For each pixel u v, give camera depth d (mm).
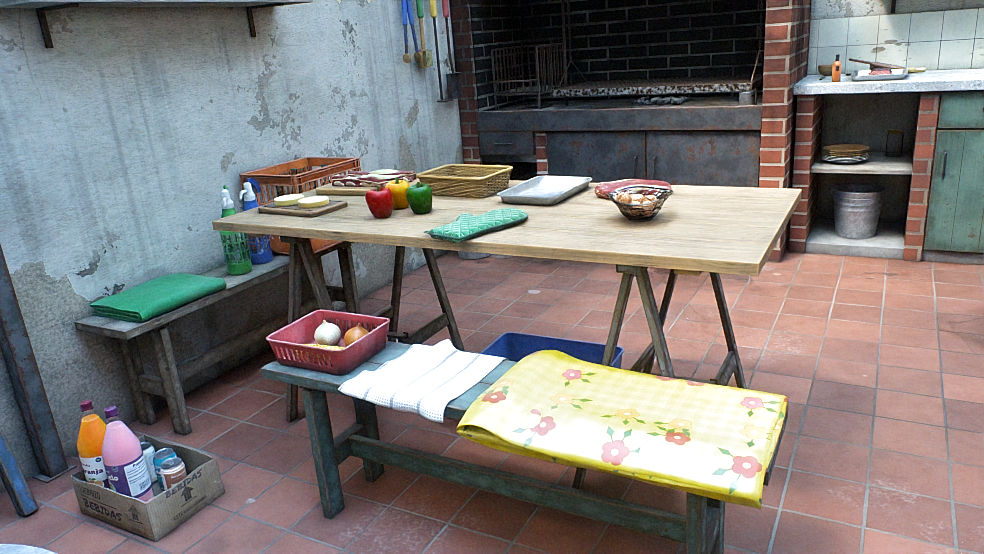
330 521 2017
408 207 2326
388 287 3907
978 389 2434
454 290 3781
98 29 2419
